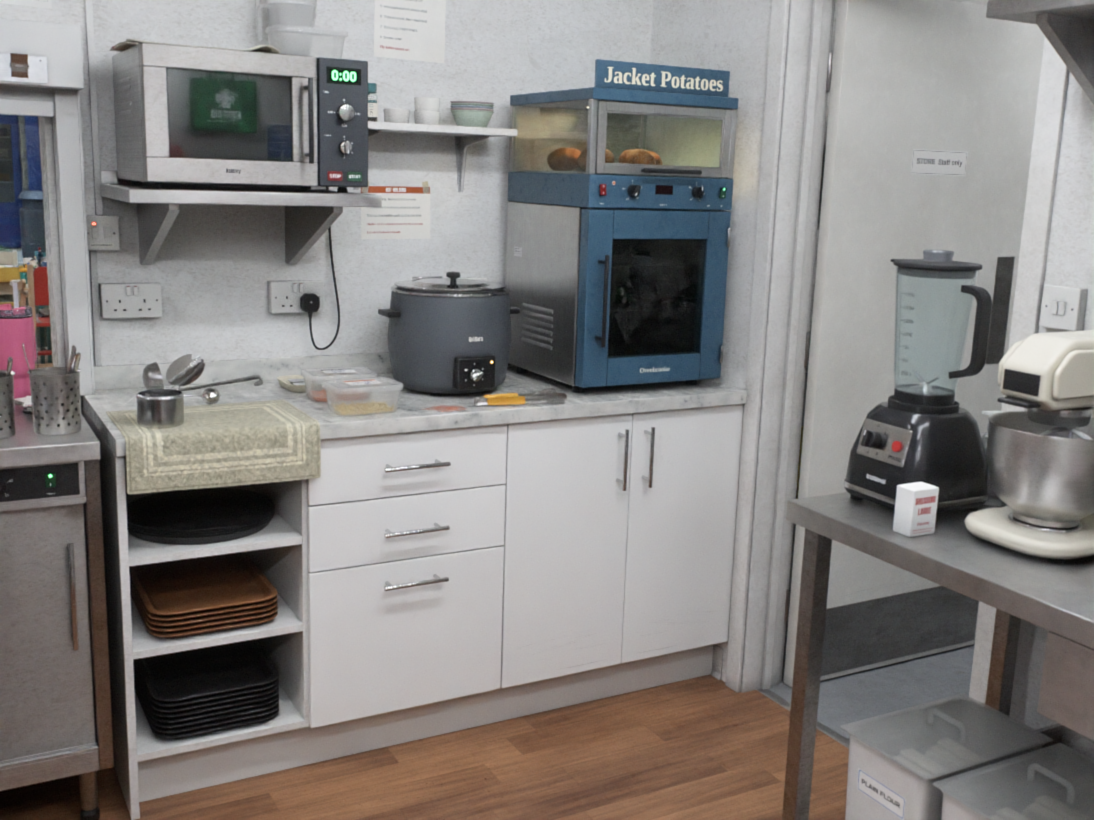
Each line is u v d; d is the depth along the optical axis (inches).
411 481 109.68
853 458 83.33
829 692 133.10
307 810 105.16
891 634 139.68
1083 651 63.02
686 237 121.34
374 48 122.86
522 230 127.84
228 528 103.48
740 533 129.42
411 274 129.95
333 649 109.11
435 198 129.58
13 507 92.82
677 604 128.72
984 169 132.07
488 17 128.48
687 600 129.32
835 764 116.67
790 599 132.33
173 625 103.07
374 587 109.95
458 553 113.73
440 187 129.62
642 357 121.59
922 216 128.77
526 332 128.63
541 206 123.57
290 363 124.30
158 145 97.93
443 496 111.67
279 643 116.26
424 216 129.31
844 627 135.45
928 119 126.37
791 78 118.58
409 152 127.05
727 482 128.82
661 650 128.89
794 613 131.88
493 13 128.68
